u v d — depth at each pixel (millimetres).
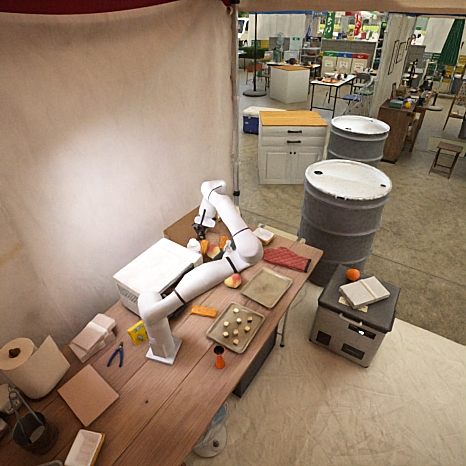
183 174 1795
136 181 1529
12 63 899
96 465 924
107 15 1092
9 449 954
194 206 1986
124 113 1315
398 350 1967
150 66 1306
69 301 1373
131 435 1002
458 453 1452
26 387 1032
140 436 1000
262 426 1625
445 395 1702
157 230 1759
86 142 1215
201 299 1511
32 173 1067
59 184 1181
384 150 4339
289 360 1955
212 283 1076
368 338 1730
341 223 2092
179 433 1009
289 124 3451
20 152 1006
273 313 1429
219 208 1182
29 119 975
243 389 1748
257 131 5396
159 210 1726
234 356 1253
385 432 1563
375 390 1756
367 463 1448
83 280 1427
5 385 1058
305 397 1749
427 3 1189
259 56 11466
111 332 1311
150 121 1478
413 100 4567
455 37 5958
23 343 1038
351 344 1838
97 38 1113
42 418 995
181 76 1537
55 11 984
